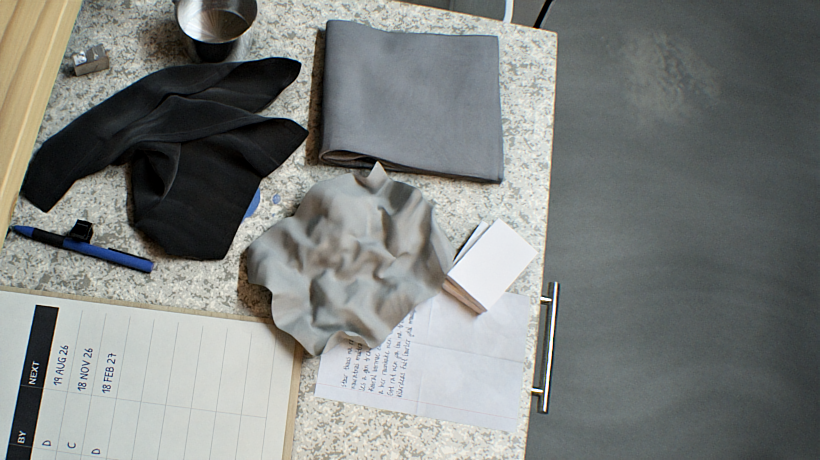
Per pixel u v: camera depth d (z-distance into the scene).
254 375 0.781
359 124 0.837
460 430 0.767
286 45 0.901
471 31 0.906
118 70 0.893
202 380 0.779
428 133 0.850
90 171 0.847
